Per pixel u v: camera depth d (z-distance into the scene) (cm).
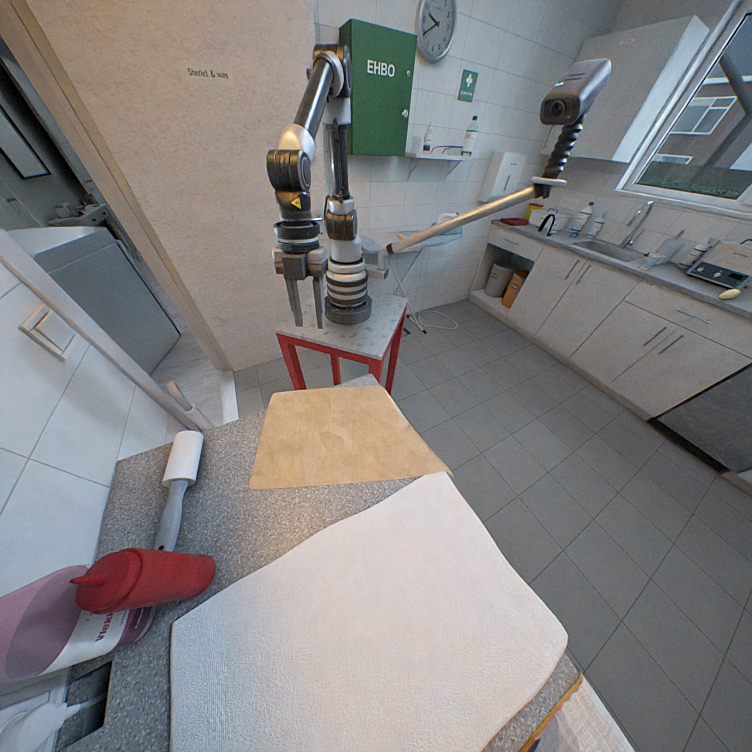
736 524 113.4
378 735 23.6
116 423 47.9
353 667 27.2
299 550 35.6
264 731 23.5
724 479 130.9
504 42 122.7
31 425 31.6
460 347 214.3
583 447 145.5
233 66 82.5
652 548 106.4
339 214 53.8
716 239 134.1
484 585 33.2
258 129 97.8
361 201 151.9
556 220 173.4
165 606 30.5
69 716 22.9
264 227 125.7
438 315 252.0
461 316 252.5
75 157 278.8
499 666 27.4
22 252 38.9
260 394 168.8
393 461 47.0
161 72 76.2
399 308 85.1
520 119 157.9
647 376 148.7
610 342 162.2
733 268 118.7
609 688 75.9
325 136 120.1
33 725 19.8
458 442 146.7
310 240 32.5
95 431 42.1
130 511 38.6
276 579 33.0
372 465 46.3
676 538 109.2
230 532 37.3
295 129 27.1
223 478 43.4
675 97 131.0
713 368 121.0
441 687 26.1
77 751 21.9
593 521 115.2
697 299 119.1
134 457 45.3
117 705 24.3
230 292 141.2
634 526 113.3
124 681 25.6
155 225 104.1
